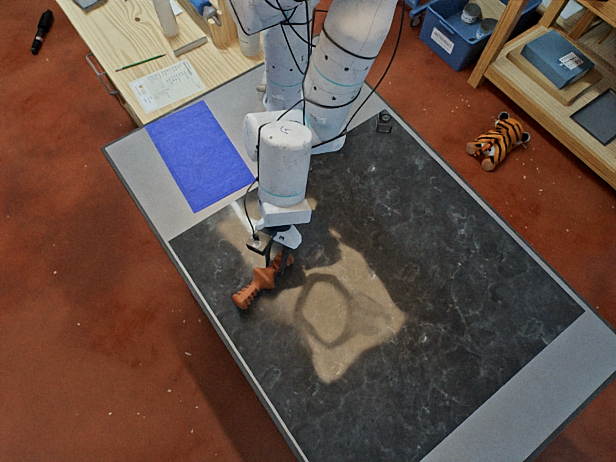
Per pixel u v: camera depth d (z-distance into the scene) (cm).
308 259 107.6
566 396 95.4
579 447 172.0
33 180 217.8
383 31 65.1
